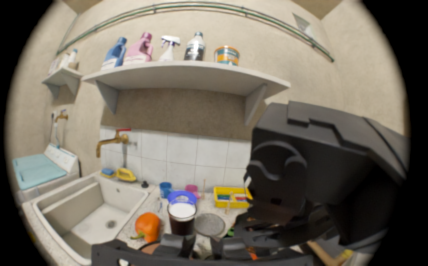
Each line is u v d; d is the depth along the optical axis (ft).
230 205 1.303
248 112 1.523
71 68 1.053
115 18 1.372
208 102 1.666
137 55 1.072
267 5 1.506
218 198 1.513
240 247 0.197
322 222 0.177
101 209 1.200
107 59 1.047
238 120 1.701
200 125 1.686
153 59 1.573
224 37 1.585
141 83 1.376
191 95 1.650
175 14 1.490
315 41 1.506
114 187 1.371
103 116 1.600
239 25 1.566
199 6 1.401
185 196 1.216
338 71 1.708
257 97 1.235
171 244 0.199
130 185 1.470
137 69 0.951
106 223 0.982
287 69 1.665
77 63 1.414
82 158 1.627
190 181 1.713
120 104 1.605
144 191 1.411
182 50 1.583
